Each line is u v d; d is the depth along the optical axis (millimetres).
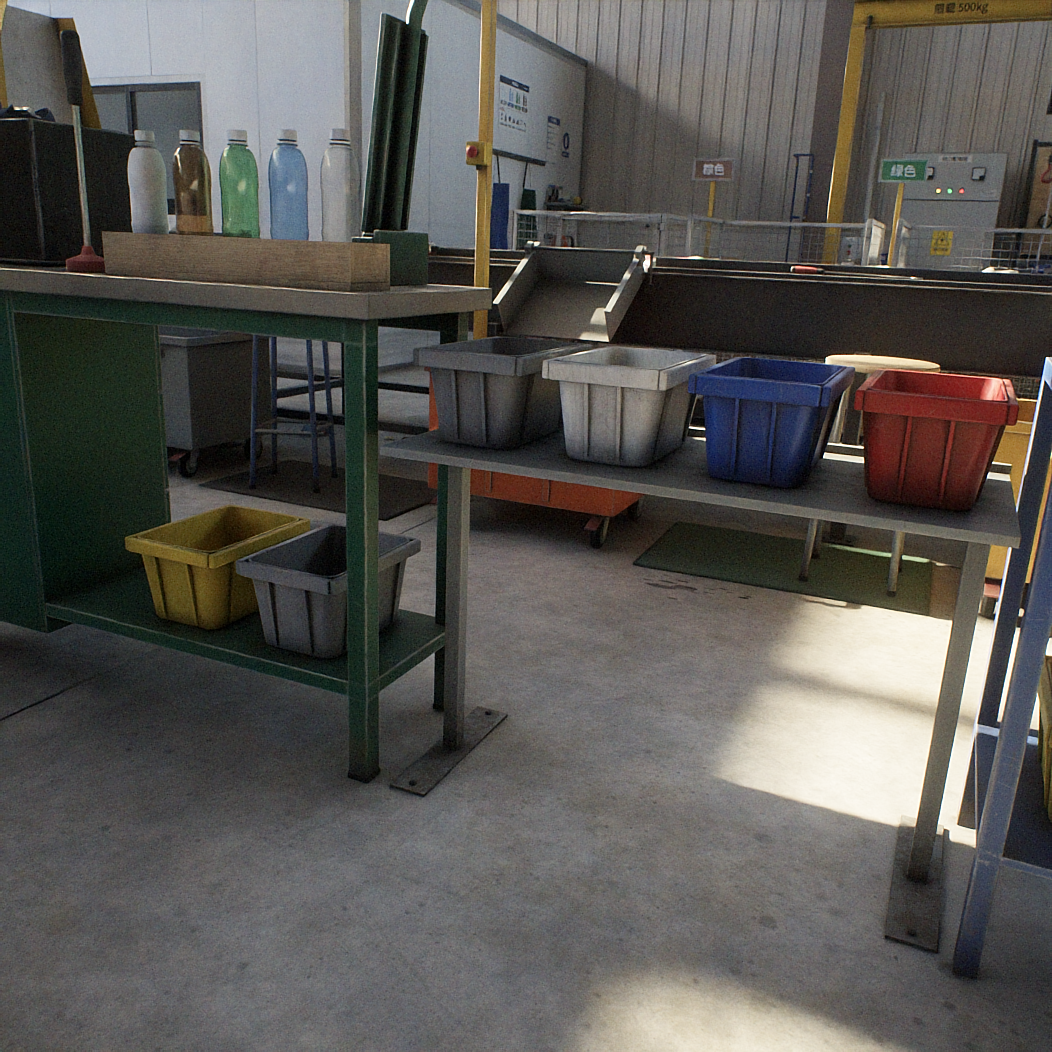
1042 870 1207
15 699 1923
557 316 3289
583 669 2176
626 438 1379
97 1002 1178
